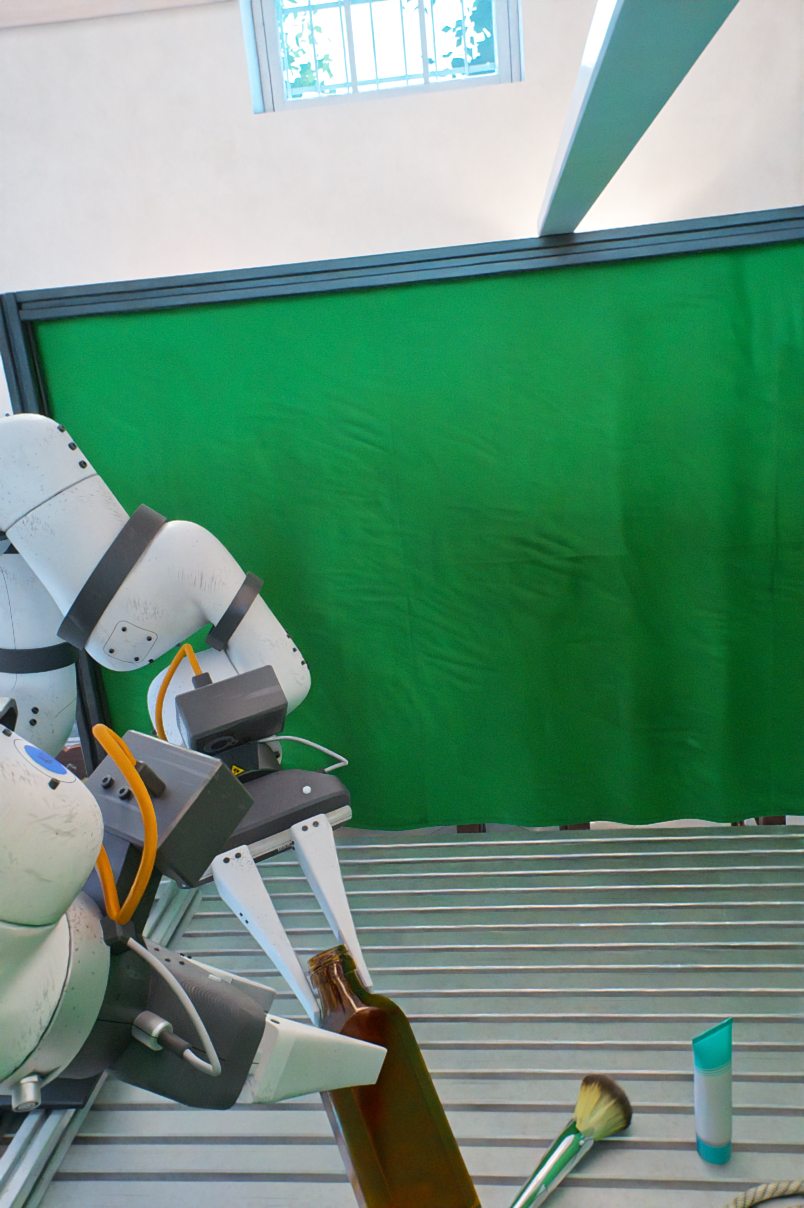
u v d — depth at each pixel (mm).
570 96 4035
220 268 4334
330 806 670
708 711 1098
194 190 4250
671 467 1031
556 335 1004
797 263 960
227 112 4151
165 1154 742
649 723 1110
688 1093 751
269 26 4284
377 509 1076
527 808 1156
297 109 4127
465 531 1074
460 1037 831
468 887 1050
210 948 988
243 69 4100
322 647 1137
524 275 990
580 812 1155
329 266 968
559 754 1134
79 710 1142
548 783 1144
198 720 606
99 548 682
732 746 1105
